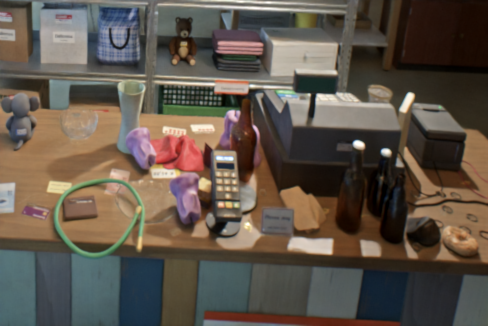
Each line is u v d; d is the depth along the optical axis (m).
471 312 1.660
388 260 1.576
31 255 1.660
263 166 1.943
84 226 1.650
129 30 3.386
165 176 1.874
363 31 5.164
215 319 1.693
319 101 1.826
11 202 1.735
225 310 1.689
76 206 1.712
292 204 1.718
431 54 4.898
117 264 1.657
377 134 1.753
